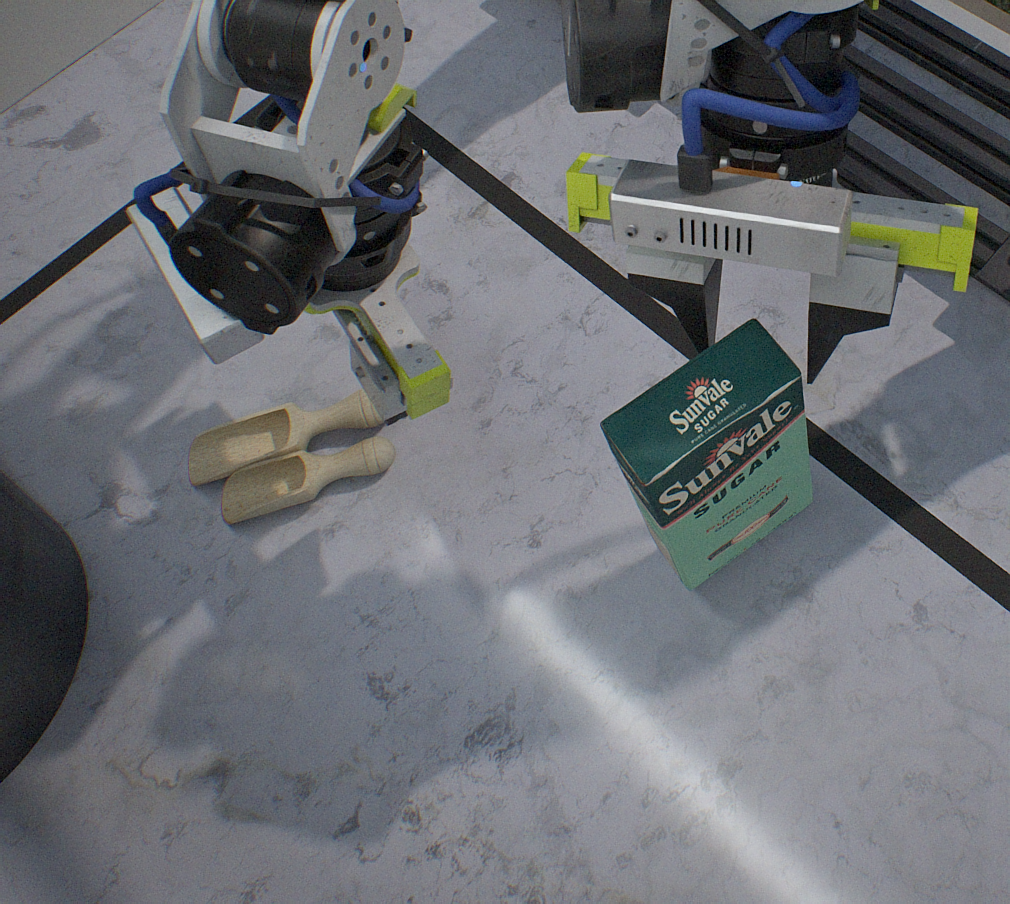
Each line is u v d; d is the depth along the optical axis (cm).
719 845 62.7
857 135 83.6
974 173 83.3
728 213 42.9
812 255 43.2
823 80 47.5
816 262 43.4
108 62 95.8
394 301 60.7
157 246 55.2
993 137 82.7
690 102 41.0
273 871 63.4
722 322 79.5
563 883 62.2
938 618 68.3
